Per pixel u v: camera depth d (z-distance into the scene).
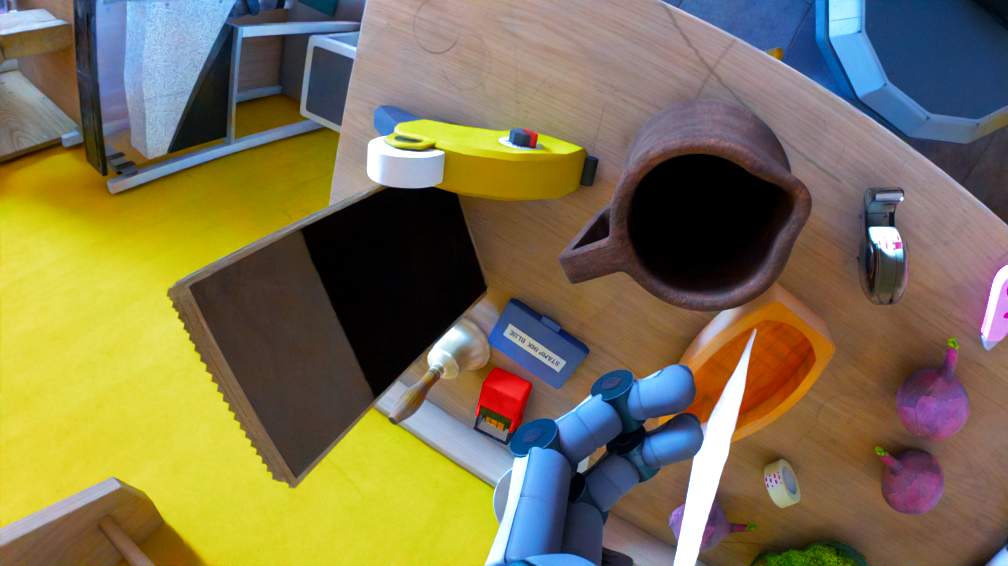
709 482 0.324
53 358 0.509
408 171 0.350
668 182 0.396
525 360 0.557
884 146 0.303
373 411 0.670
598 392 0.138
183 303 0.246
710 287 0.273
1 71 0.997
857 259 0.353
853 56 0.736
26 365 0.480
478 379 0.629
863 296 0.363
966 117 0.644
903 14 0.627
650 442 0.134
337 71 1.055
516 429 0.636
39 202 0.704
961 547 0.403
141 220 0.784
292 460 0.299
